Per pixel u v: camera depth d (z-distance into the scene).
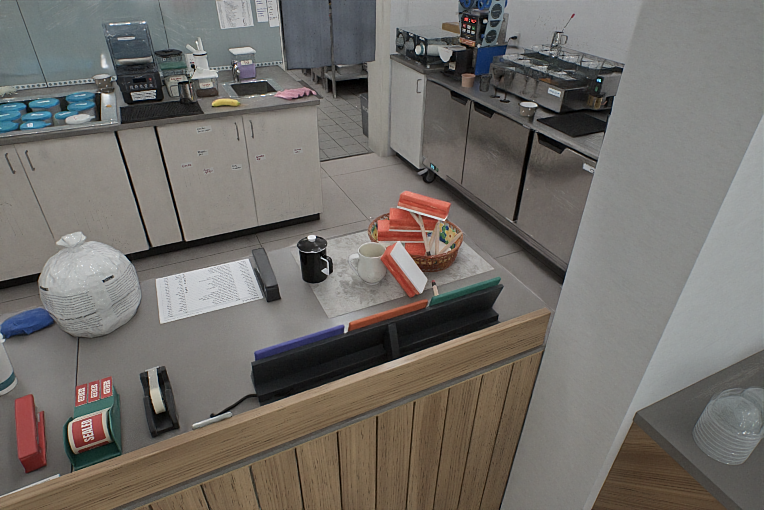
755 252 0.922
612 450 1.146
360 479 1.210
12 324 1.264
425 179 4.049
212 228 3.164
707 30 0.733
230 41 3.483
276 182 3.192
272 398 1.109
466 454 1.386
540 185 2.813
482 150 3.240
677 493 1.037
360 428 1.098
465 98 3.341
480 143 3.242
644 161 0.880
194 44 3.395
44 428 1.035
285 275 1.501
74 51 3.123
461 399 1.221
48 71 3.118
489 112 3.141
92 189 2.729
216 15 3.362
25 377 1.157
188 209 3.029
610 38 3.155
